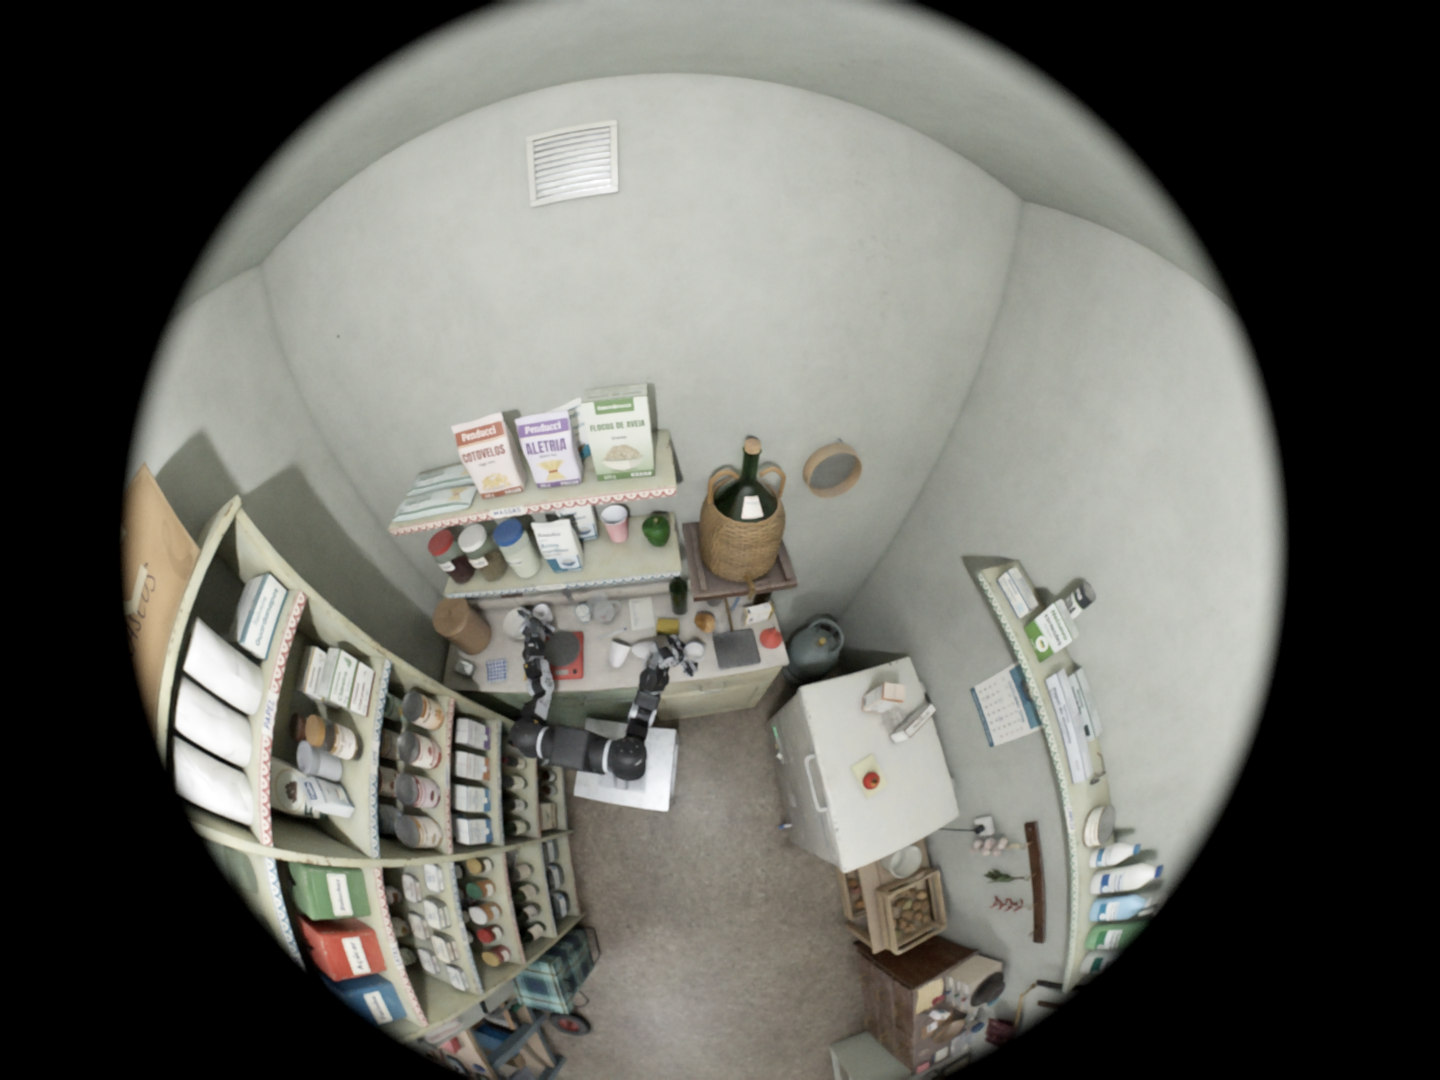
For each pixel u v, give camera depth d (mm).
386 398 595
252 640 200
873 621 1714
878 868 976
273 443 362
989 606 908
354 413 578
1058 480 589
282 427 388
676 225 487
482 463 634
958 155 259
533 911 735
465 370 629
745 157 368
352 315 384
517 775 1231
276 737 249
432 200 279
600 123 261
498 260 456
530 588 943
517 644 1297
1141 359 211
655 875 1287
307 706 413
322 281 260
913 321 686
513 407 744
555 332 626
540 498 711
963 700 1007
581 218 437
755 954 918
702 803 1591
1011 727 734
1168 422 188
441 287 452
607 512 1014
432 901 353
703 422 892
